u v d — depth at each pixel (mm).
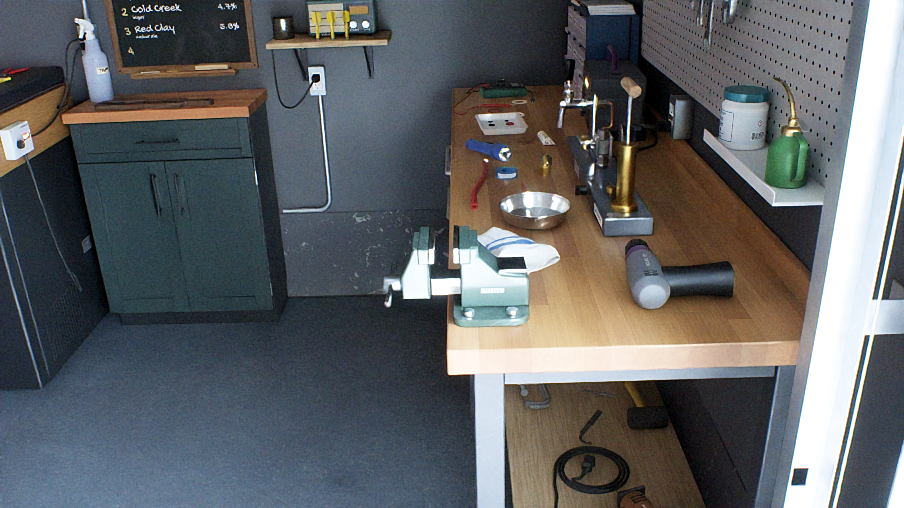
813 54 1230
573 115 2520
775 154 1202
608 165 1903
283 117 3113
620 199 1613
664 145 2185
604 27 2434
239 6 2936
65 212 2941
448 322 1298
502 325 1275
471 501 2218
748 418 1639
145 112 2800
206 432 2551
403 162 3184
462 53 3010
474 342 1235
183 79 3054
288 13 2953
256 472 2361
